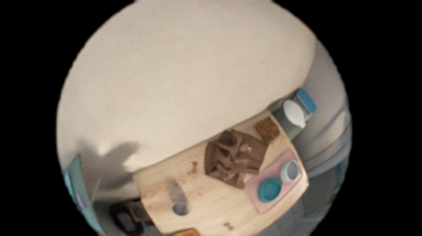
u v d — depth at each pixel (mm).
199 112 374
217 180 487
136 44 121
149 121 296
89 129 181
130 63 146
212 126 496
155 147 419
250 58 260
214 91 322
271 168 488
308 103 551
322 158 587
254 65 290
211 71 255
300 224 740
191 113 359
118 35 79
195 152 544
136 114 252
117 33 74
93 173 316
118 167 397
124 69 148
